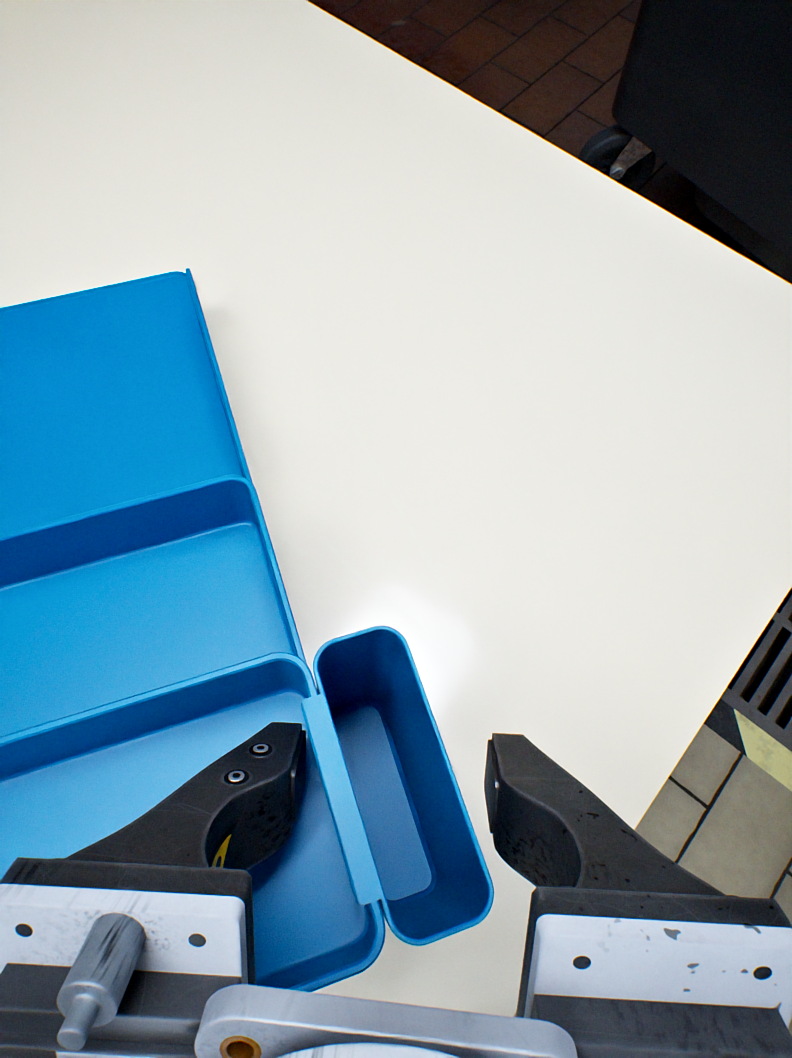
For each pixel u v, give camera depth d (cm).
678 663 31.2
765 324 39.3
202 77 45.8
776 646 116.0
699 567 33.1
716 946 11.5
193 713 21.0
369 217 41.4
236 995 10.3
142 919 11.8
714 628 31.9
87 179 41.7
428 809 22.5
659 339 38.6
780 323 39.4
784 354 38.5
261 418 35.4
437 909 20.0
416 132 44.5
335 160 43.2
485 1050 10.0
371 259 40.0
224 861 16.0
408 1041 10.0
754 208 122.7
